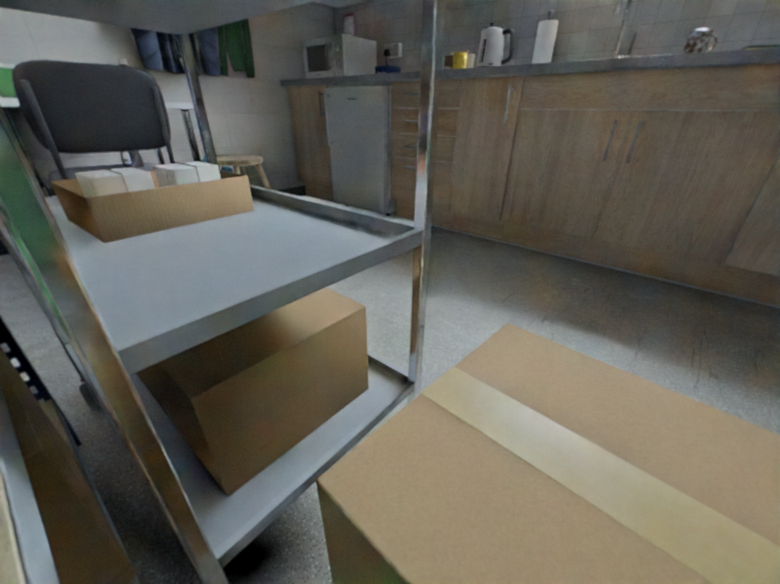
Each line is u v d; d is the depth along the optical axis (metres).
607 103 1.492
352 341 0.612
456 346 1.170
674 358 1.127
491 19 2.148
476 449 0.238
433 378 1.028
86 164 1.977
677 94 1.345
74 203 0.552
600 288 1.572
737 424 0.260
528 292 1.528
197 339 0.310
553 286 1.584
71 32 1.775
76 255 0.487
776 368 1.089
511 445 0.241
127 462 0.772
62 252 0.218
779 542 0.188
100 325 0.247
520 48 2.106
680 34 1.665
